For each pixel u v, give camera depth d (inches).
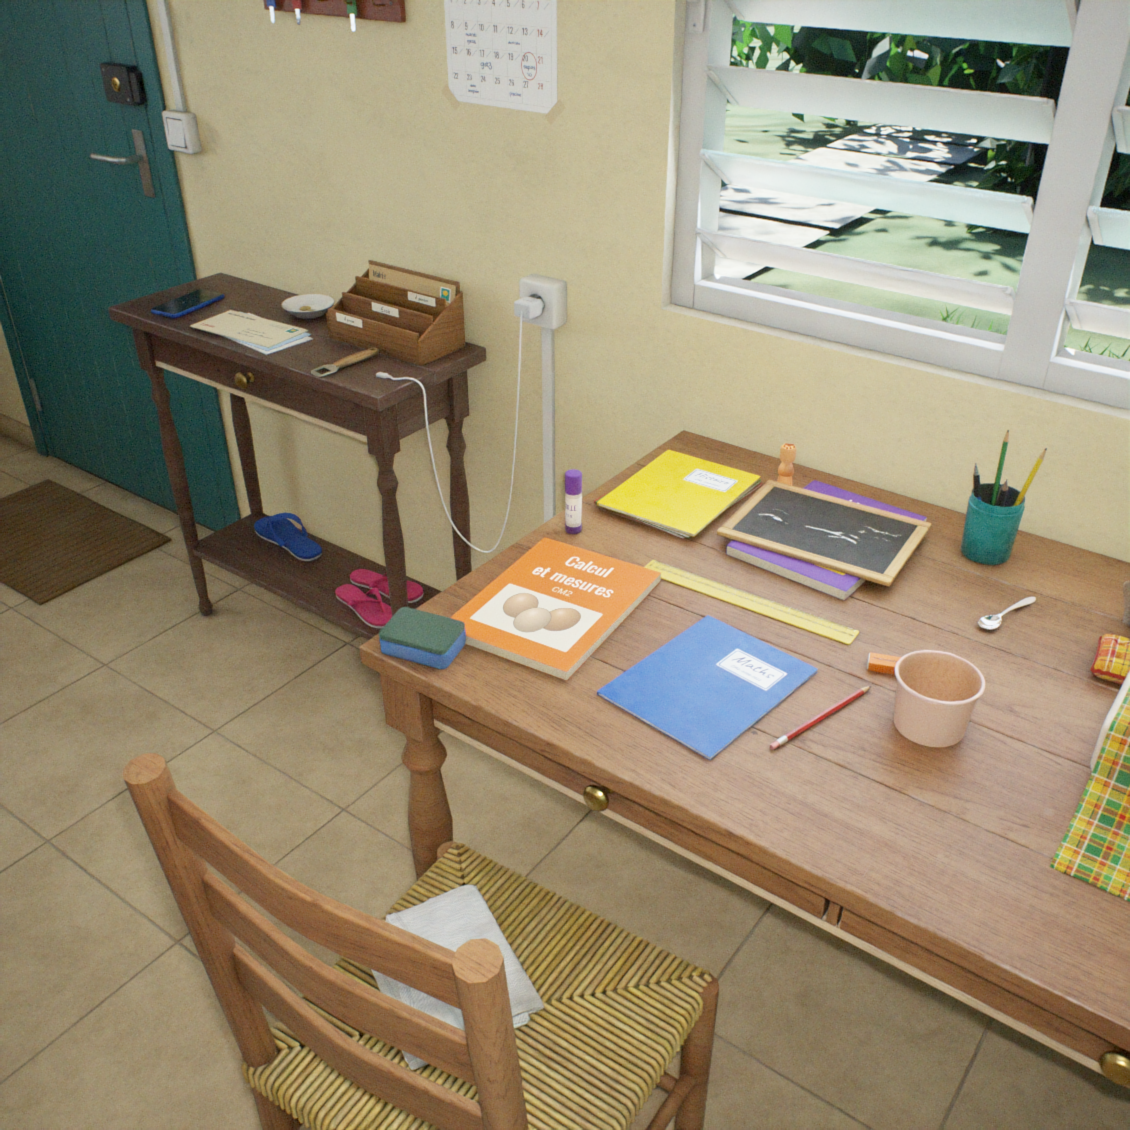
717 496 67.82
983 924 41.18
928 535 65.00
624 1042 50.07
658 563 62.23
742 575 61.38
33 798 88.29
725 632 56.50
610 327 78.20
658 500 67.41
